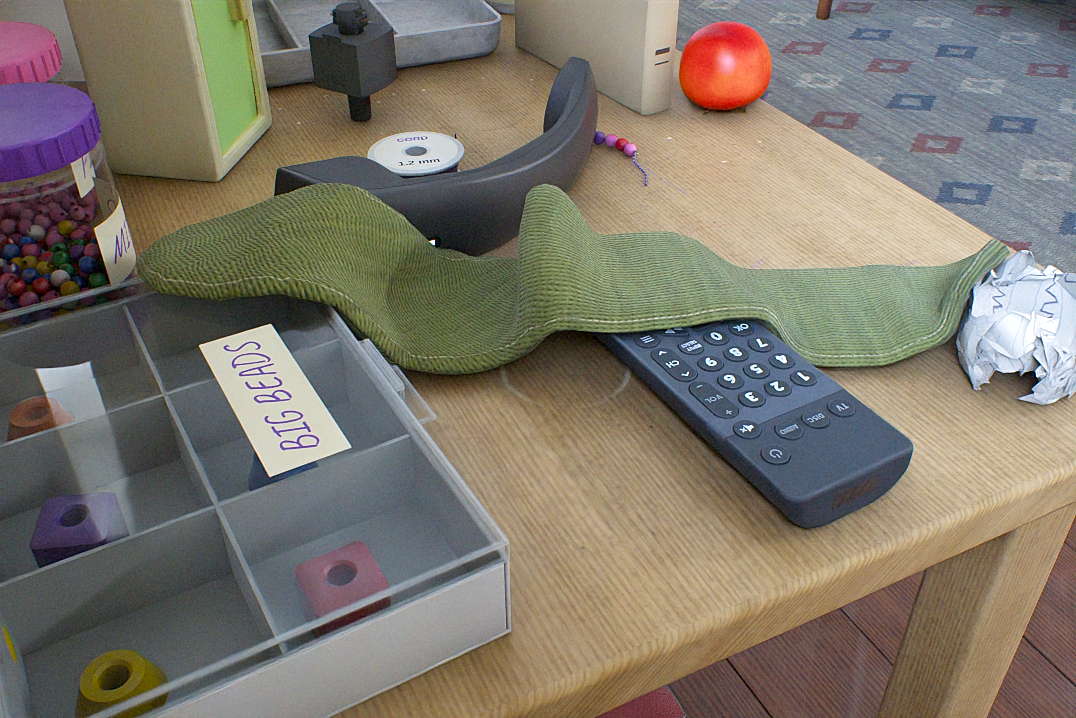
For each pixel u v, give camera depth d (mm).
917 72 2010
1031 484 374
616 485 372
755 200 547
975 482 374
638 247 449
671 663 323
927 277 469
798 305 451
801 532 354
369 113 628
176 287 390
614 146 597
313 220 411
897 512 362
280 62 657
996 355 402
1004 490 371
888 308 442
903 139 1764
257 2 770
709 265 437
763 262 496
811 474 346
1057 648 920
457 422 401
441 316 441
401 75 689
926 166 1681
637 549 348
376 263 426
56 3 615
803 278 469
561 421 401
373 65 596
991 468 380
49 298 426
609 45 638
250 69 592
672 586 335
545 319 402
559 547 348
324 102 652
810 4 2342
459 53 702
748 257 500
